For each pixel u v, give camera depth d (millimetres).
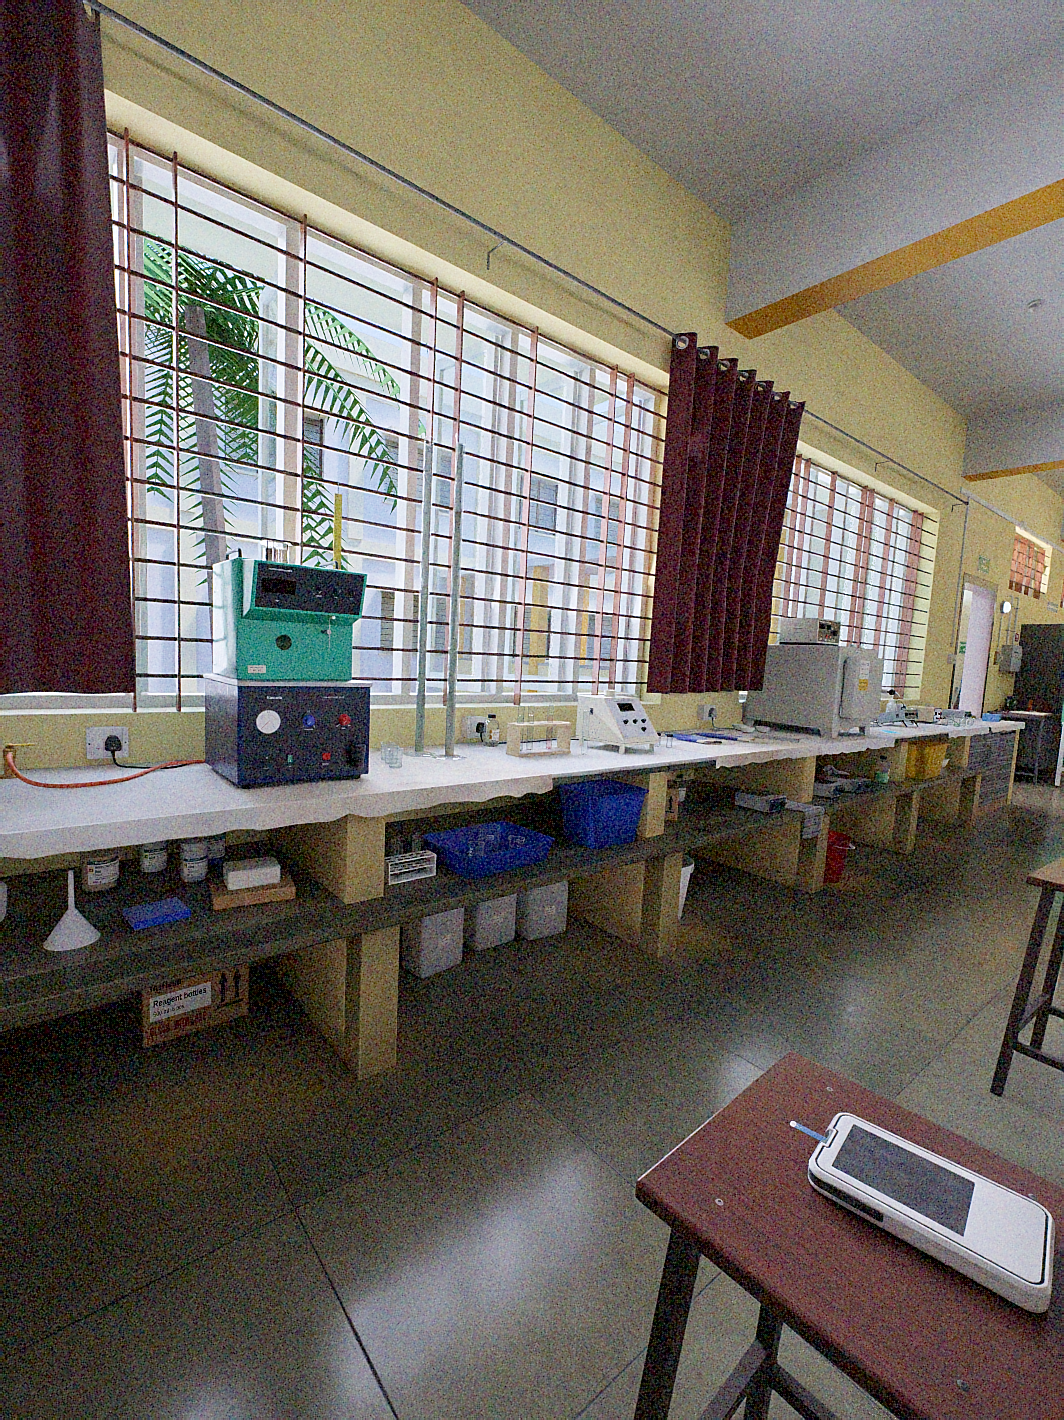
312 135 2038
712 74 2537
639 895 2485
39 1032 1787
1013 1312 515
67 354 1611
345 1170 1369
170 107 1794
